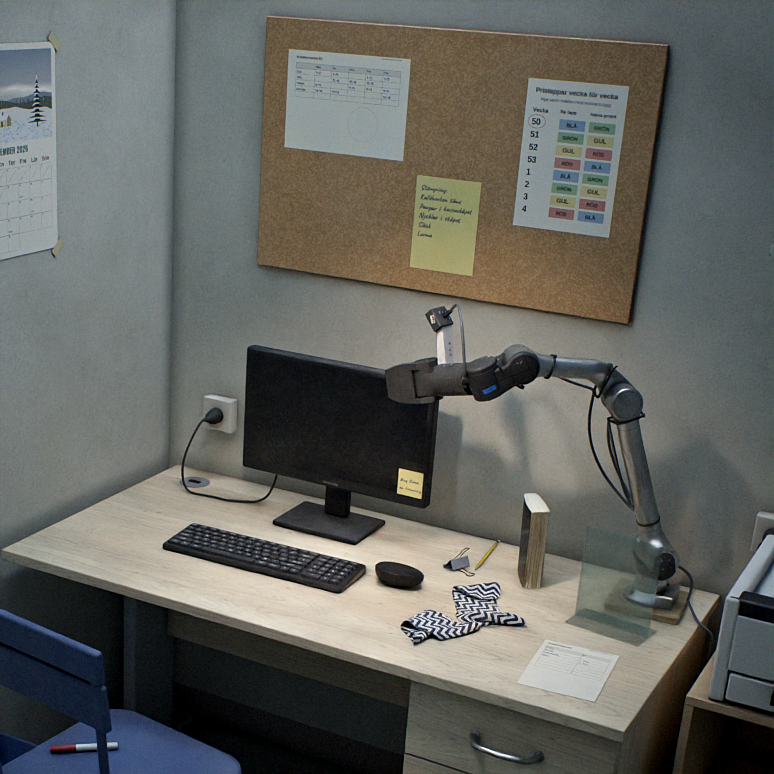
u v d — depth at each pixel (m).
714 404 2.923
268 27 3.128
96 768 2.807
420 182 3.068
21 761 2.818
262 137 3.222
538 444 3.146
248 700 3.799
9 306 2.973
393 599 2.943
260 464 3.345
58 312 3.123
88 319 3.226
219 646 3.576
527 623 2.866
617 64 2.786
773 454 2.896
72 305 3.162
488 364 2.712
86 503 3.389
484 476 3.237
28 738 3.403
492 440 3.198
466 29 2.929
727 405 2.910
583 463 3.107
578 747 2.556
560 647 2.769
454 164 3.017
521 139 2.928
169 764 2.834
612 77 2.799
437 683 2.639
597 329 2.995
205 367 3.523
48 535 3.175
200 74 3.268
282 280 3.335
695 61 2.729
